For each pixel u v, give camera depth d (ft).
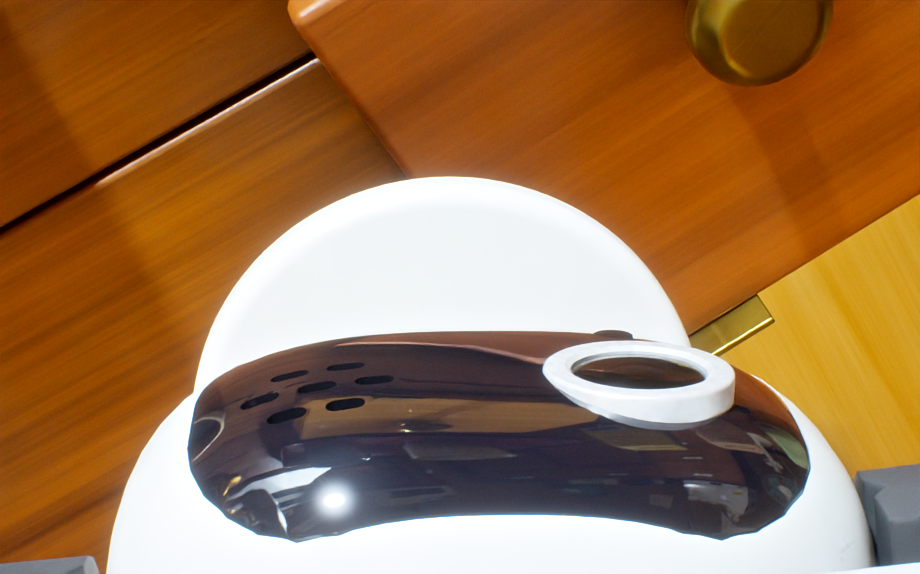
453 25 0.981
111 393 1.290
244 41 1.174
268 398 0.582
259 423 0.566
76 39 1.147
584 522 0.538
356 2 0.961
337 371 0.588
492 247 0.848
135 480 0.590
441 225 0.845
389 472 0.543
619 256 0.854
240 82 1.188
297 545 0.538
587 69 1.013
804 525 0.558
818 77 1.051
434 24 0.978
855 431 2.370
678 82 1.031
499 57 0.997
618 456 0.549
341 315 0.853
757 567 0.547
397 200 0.843
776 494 0.557
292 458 0.551
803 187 1.089
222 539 0.545
